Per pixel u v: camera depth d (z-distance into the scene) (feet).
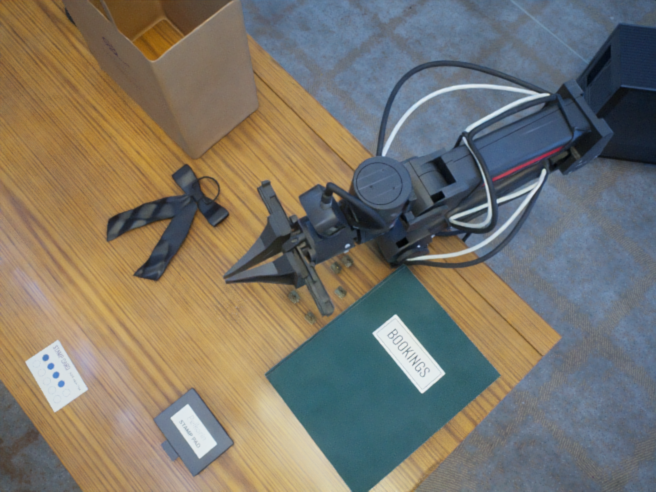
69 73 3.450
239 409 2.877
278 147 3.309
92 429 2.846
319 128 3.347
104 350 2.961
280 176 3.255
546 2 7.261
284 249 2.205
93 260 3.104
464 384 2.847
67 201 3.205
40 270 3.087
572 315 6.074
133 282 3.069
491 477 5.597
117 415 2.866
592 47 7.065
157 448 2.821
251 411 2.875
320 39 7.084
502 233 6.343
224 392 2.901
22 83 3.428
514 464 5.633
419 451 2.822
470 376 2.858
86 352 2.958
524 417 5.765
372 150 6.638
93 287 3.060
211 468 2.795
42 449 5.657
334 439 2.768
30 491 5.544
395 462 2.738
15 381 2.914
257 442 2.831
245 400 2.890
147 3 3.386
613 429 5.734
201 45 2.568
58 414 2.867
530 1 7.265
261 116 3.368
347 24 7.151
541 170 2.670
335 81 6.908
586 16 7.201
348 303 3.040
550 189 6.502
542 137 2.388
